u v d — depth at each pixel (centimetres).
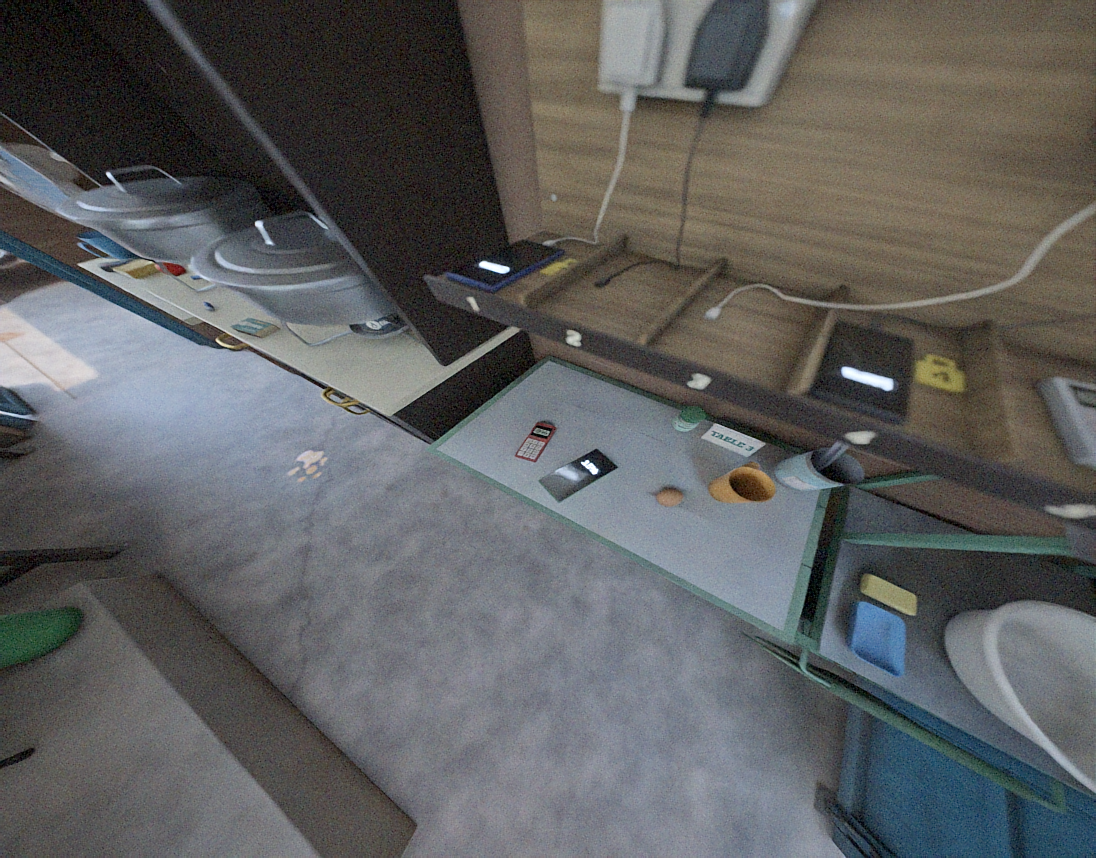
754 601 42.9
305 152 24.5
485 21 26.5
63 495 118.3
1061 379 23.6
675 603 101.6
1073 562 52.4
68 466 126.0
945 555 52.5
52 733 67.5
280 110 22.2
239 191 54.2
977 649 39.8
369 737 80.3
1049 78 16.8
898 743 74.5
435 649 92.2
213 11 18.0
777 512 51.2
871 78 19.4
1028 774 55.2
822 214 26.4
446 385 58.2
